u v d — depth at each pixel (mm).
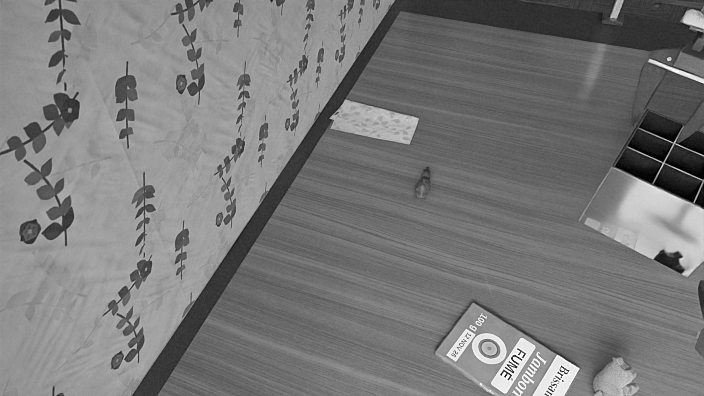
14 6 534
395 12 1793
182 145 861
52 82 597
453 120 1395
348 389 906
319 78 1358
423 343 963
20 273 623
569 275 1060
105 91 675
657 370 926
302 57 1224
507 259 1088
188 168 894
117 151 722
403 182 1241
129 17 683
